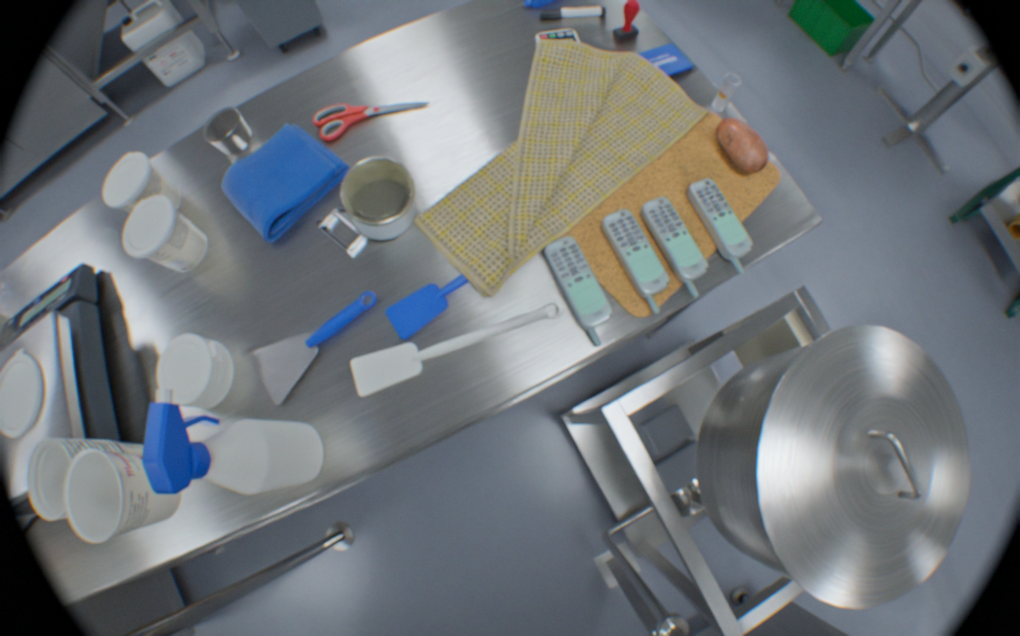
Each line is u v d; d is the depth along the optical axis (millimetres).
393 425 546
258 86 1844
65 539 490
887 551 380
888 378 436
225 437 363
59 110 1486
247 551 1275
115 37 2096
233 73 1885
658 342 1460
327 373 566
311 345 564
